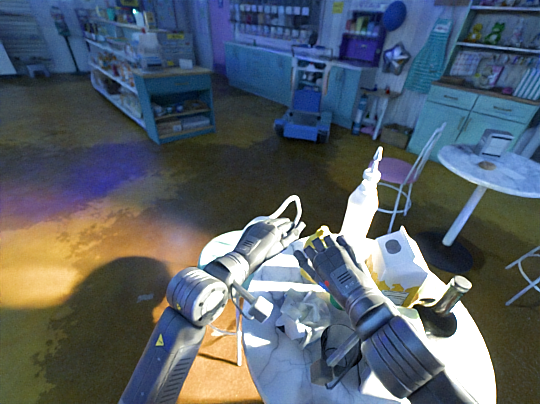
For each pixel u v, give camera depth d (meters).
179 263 1.683
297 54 4.296
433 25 3.083
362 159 3.155
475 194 1.615
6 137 2.997
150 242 1.815
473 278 1.745
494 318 1.510
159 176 2.530
